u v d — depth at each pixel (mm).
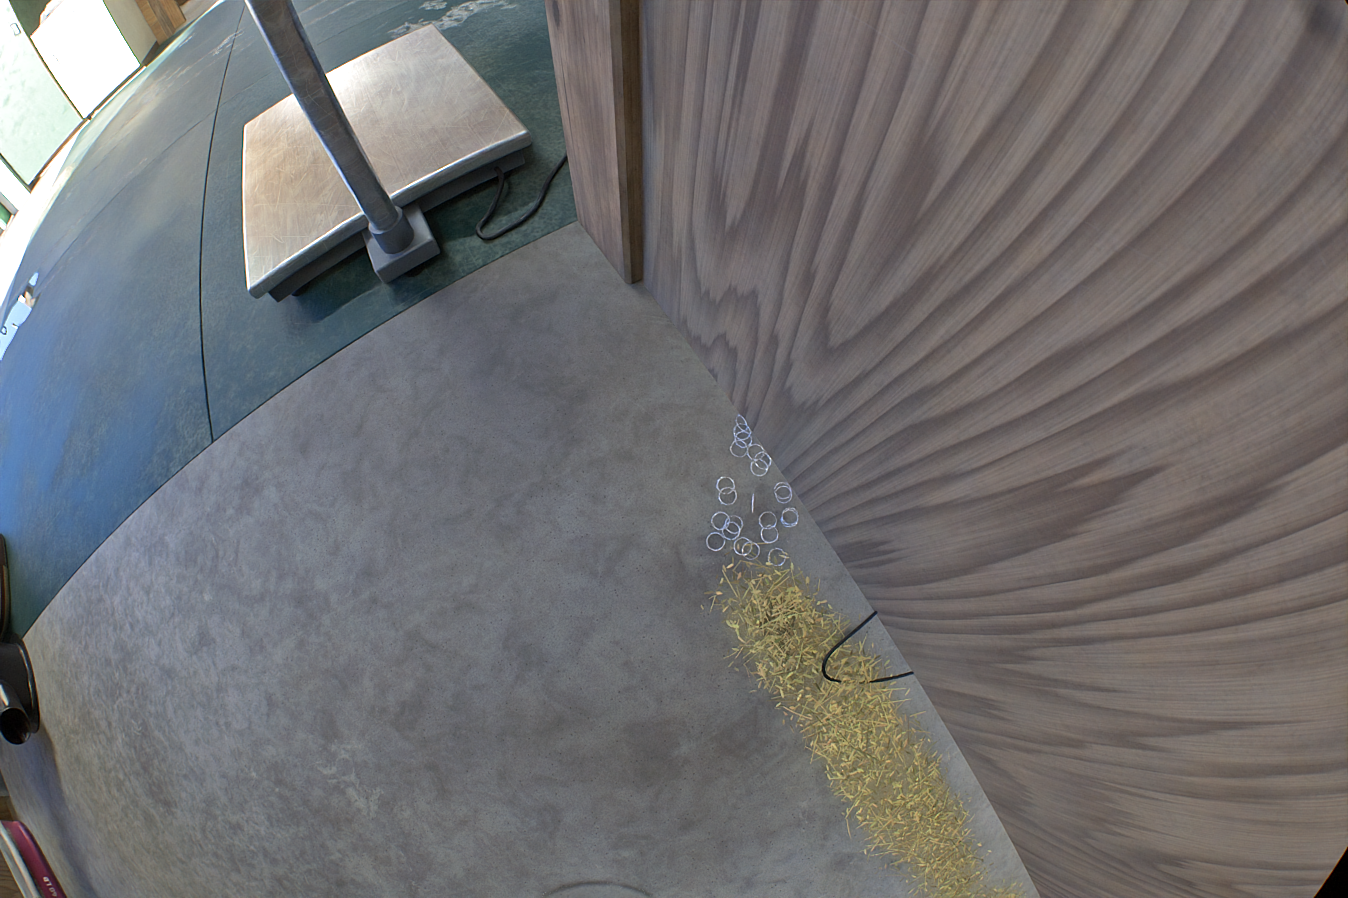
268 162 625
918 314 242
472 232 660
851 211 245
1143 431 139
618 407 571
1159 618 150
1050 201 137
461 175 615
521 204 677
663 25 275
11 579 417
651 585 507
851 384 338
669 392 578
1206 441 109
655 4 265
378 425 562
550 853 402
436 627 486
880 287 259
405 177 587
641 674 476
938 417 268
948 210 187
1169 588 141
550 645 484
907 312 250
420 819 407
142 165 833
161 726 398
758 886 387
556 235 656
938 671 411
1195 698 124
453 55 704
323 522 520
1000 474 238
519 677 472
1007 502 241
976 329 209
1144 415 137
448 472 544
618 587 506
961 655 358
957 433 259
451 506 531
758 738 452
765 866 397
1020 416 207
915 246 218
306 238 556
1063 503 199
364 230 598
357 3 1043
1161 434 131
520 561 513
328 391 577
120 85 1201
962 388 238
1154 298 114
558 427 564
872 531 416
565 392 577
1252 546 91
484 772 433
